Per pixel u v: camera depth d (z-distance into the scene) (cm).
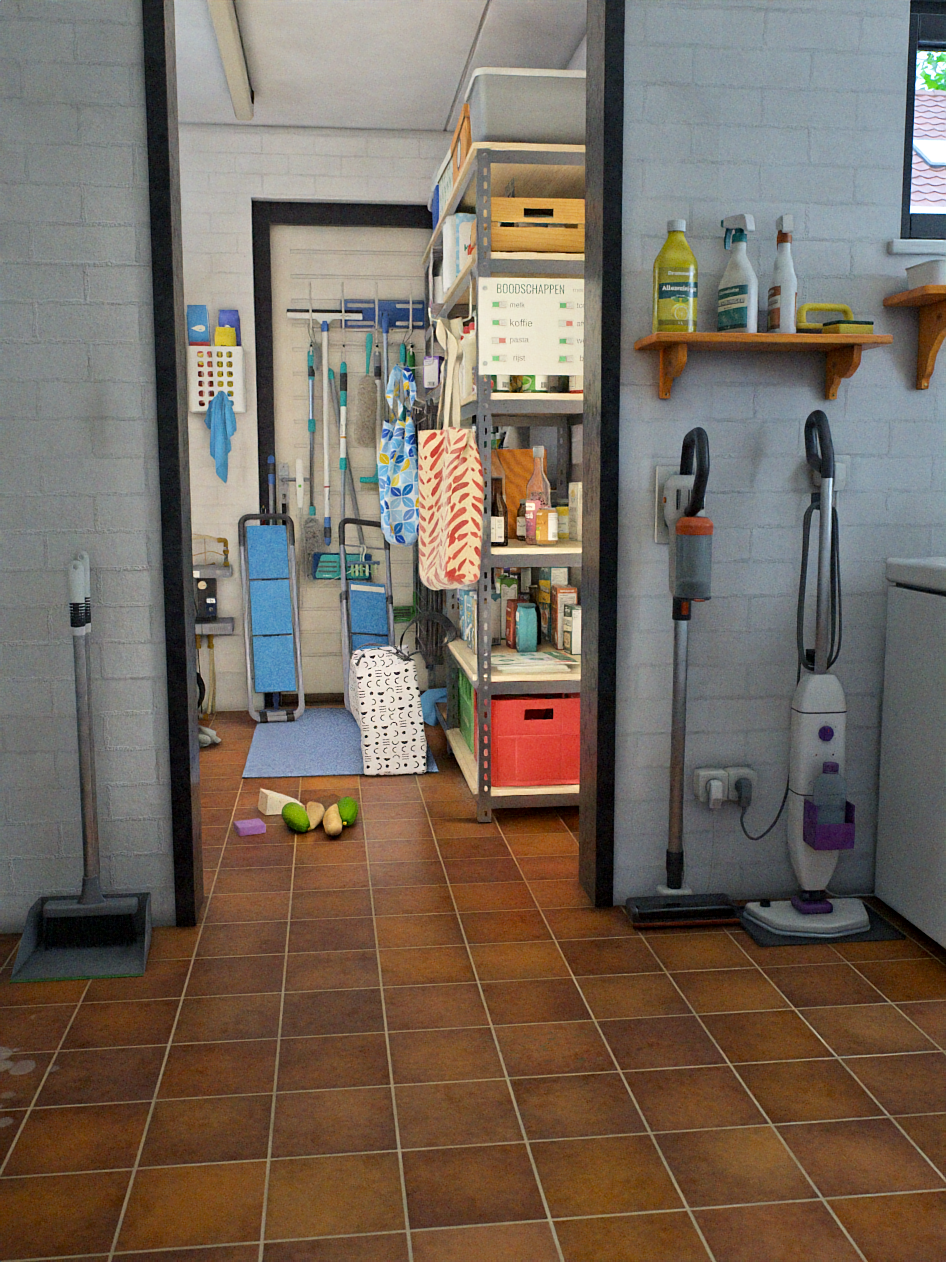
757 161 270.6
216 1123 192.3
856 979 246.6
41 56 250.2
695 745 286.8
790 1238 162.8
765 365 276.9
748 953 260.2
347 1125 191.6
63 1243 162.2
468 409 366.8
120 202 255.7
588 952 261.0
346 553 539.8
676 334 255.5
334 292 529.0
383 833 349.0
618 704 283.3
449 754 445.6
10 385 257.9
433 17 386.1
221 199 506.1
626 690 283.1
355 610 520.4
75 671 256.2
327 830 341.5
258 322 521.2
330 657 549.8
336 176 510.5
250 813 370.3
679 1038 220.9
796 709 270.1
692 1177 177.0
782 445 279.8
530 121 341.6
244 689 534.0
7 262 254.6
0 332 256.2
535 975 249.1
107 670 268.1
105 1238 163.3
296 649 514.5
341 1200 171.7
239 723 506.4
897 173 274.8
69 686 267.6
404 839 343.1
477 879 308.7
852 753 291.9
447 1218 167.4
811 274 275.4
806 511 268.1
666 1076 206.9
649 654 282.6
